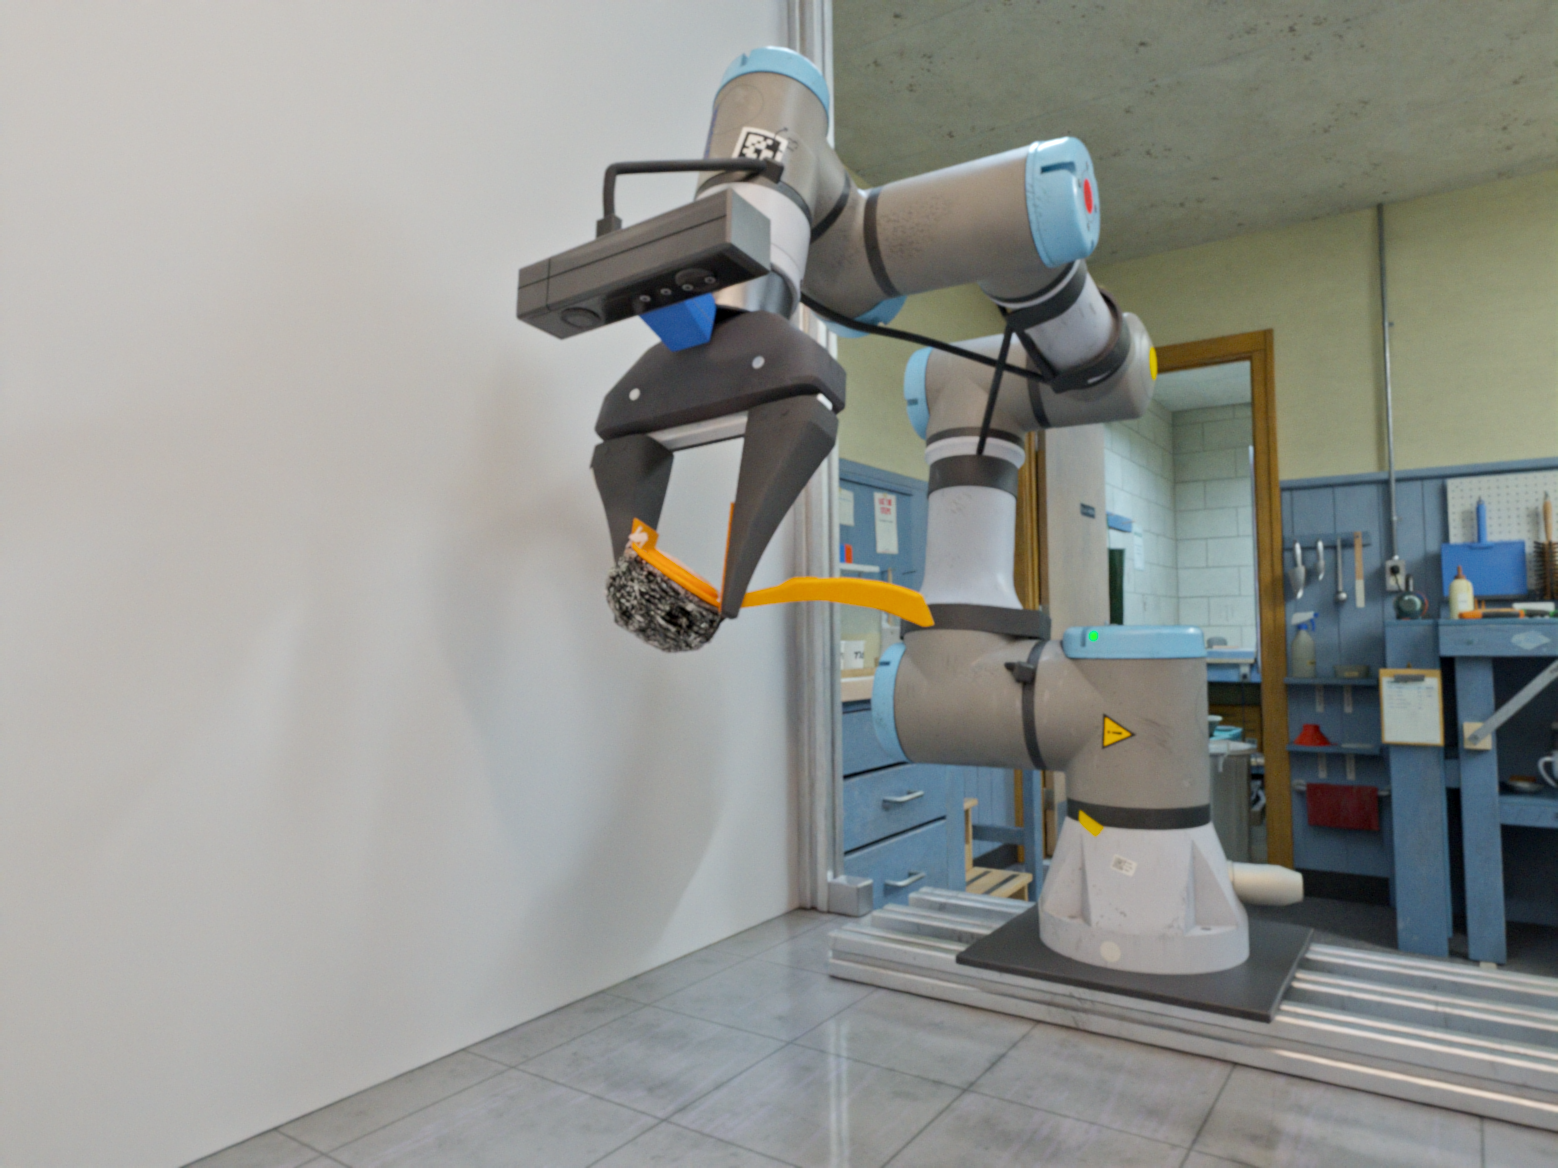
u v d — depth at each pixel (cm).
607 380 70.2
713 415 46.6
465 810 58.9
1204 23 251.1
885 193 55.7
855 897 84.2
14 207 41.5
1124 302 411.1
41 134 42.4
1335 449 366.3
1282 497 374.8
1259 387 379.2
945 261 54.6
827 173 53.2
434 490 58.0
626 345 71.9
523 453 63.6
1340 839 360.2
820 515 87.4
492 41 62.8
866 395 331.4
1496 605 335.0
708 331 46.0
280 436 50.5
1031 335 64.4
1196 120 298.9
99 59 44.4
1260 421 378.5
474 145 61.3
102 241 44.2
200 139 47.8
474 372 60.7
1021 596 428.6
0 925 40.2
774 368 43.9
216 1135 46.7
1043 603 437.6
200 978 46.4
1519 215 338.2
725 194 39.6
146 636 45.0
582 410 68.0
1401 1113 49.2
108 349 44.2
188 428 46.9
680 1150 46.4
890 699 70.2
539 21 66.2
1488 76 276.8
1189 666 62.3
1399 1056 50.6
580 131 68.9
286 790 50.1
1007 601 70.4
